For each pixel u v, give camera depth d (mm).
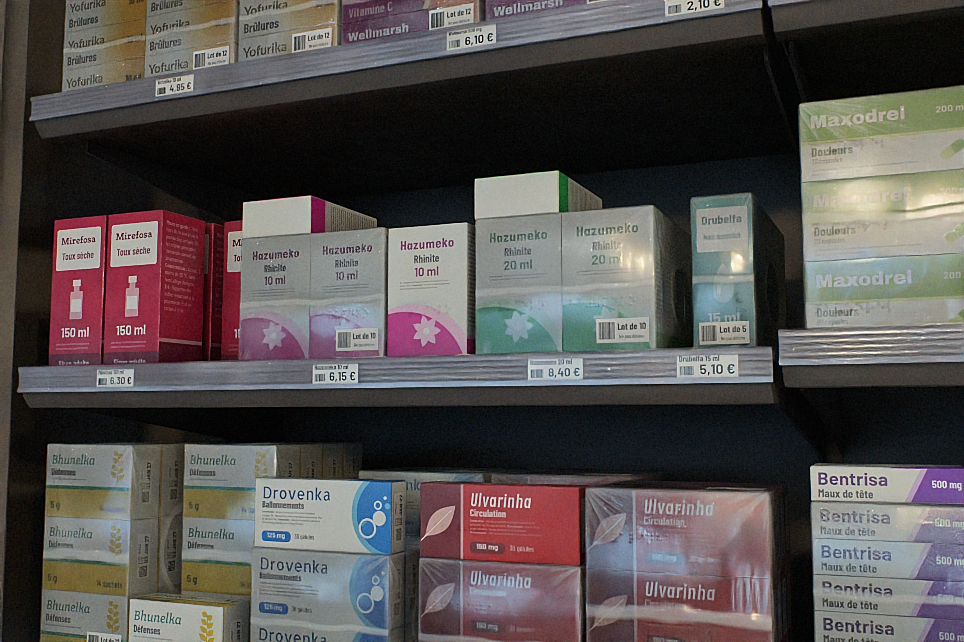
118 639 821
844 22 633
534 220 714
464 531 713
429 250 742
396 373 725
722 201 705
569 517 686
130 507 831
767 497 634
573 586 677
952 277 603
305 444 883
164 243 844
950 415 914
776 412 974
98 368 829
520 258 715
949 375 587
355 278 766
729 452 988
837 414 902
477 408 1096
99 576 837
